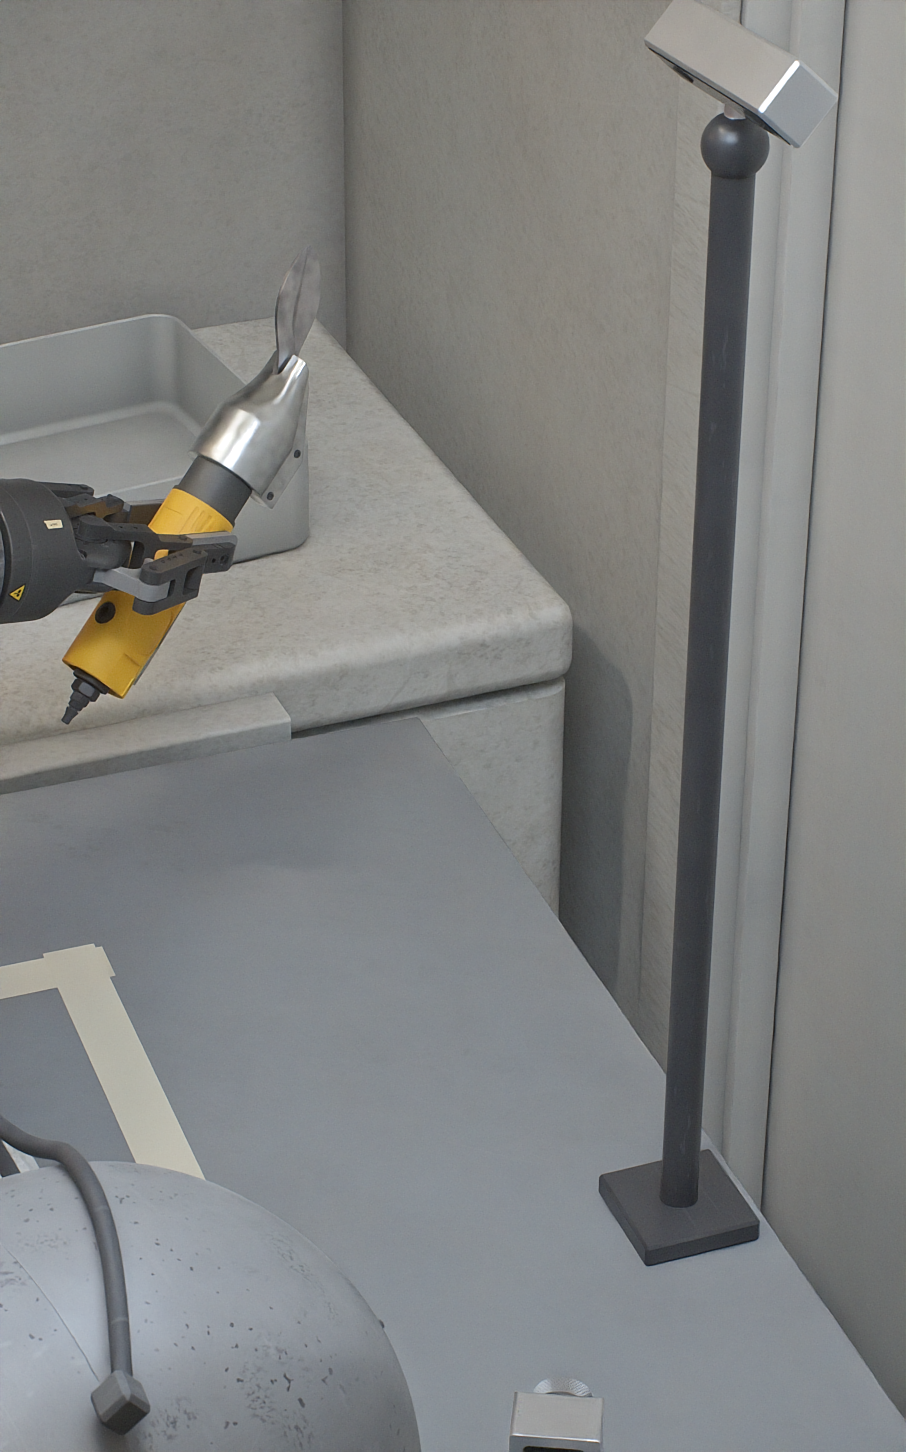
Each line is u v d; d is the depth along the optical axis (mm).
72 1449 843
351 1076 1689
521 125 2187
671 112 1962
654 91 1979
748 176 1308
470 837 1879
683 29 1304
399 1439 920
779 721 2091
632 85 2007
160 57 2440
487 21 2208
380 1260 1567
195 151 2488
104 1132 1649
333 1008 1739
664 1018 2218
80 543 1722
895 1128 2077
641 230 2036
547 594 2129
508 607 2114
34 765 1982
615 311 2098
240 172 2511
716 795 1463
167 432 2320
